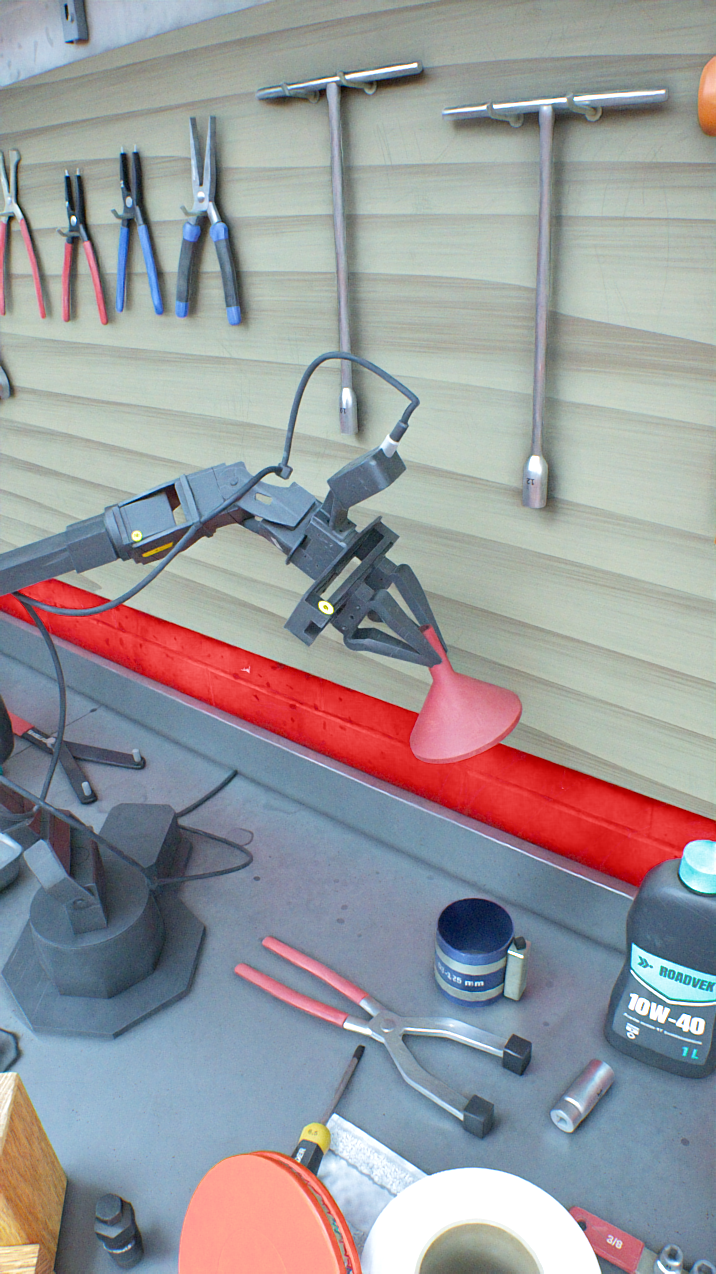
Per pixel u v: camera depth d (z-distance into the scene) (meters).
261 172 0.717
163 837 0.930
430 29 0.570
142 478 1.005
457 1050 0.727
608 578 0.667
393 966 0.819
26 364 1.071
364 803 0.975
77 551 0.630
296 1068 0.719
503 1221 0.491
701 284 0.531
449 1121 0.664
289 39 0.644
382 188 0.651
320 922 0.877
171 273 0.838
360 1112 0.677
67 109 0.837
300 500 0.644
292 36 0.641
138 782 1.114
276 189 0.715
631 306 0.567
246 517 0.686
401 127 0.618
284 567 0.907
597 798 0.781
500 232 0.605
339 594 0.621
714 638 0.627
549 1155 0.631
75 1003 0.779
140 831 0.941
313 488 0.834
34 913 0.791
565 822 0.818
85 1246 0.581
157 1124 0.672
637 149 0.520
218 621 1.021
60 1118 0.678
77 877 0.753
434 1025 0.736
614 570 0.660
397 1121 0.667
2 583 0.626
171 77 0.734
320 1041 0.744
